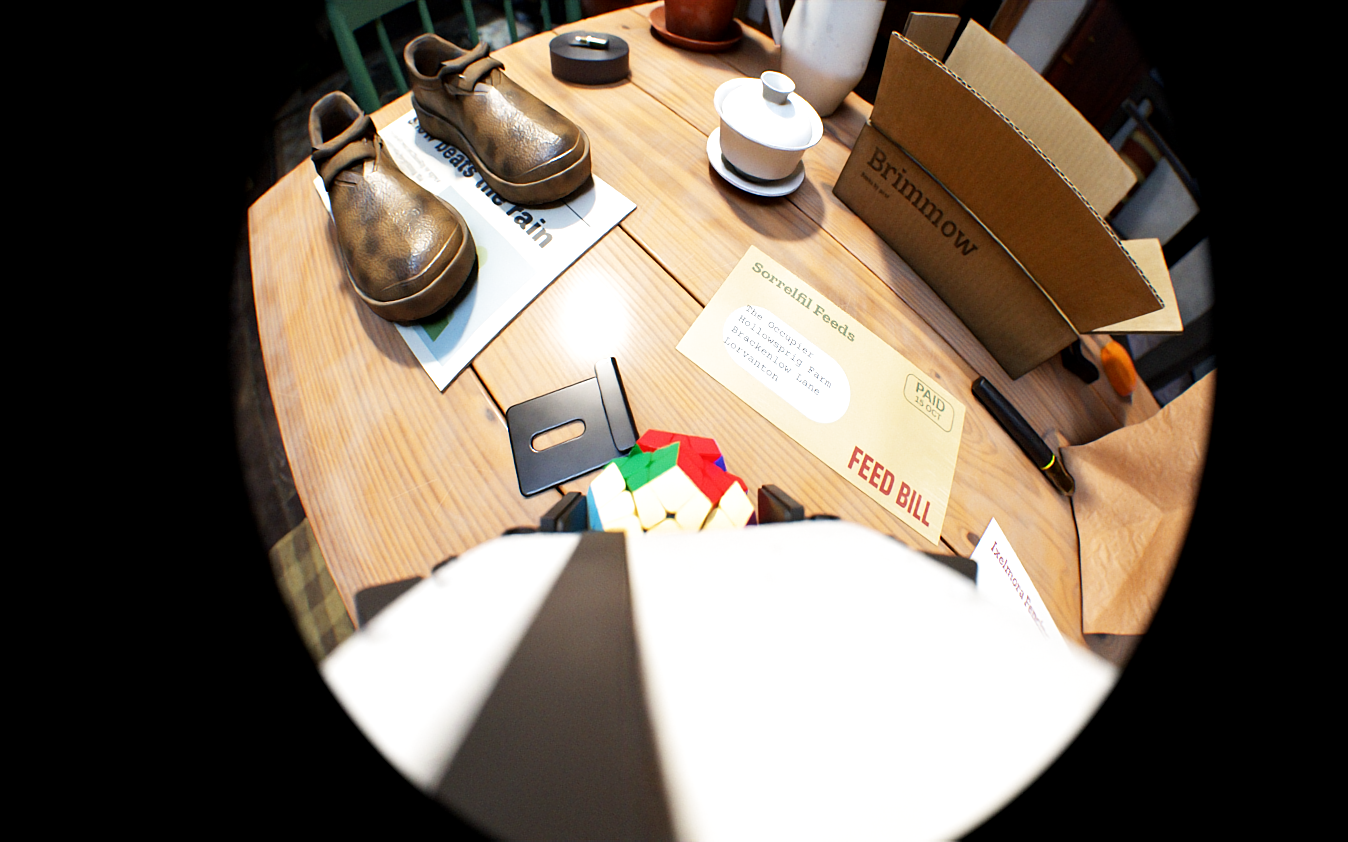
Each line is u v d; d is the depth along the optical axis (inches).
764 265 11.26
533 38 15.53
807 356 10.01
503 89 9.32
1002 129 7.13
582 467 7.54
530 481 7.16
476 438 7.34
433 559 6.01
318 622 11.82
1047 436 10.74
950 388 10.69
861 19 12.18
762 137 10.59
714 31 16.99
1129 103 21.45
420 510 6.35
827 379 9.80
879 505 8.55
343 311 7.68
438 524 6.34
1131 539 7.24
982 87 12.65
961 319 12.12
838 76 14.01
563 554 2.45
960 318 12.14
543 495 7.17
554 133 9.34
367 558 5.55
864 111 18.03
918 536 8.35
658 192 11.82
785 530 3.15
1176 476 6.13
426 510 6.39
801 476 8.53
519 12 71.50
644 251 10.64
